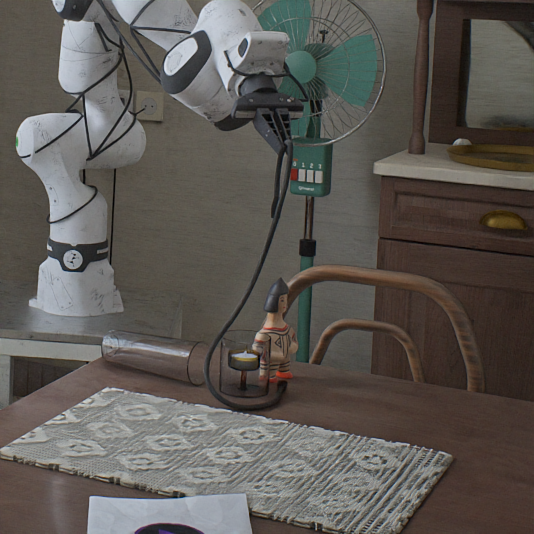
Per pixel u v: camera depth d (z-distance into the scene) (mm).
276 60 2034
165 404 1853
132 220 4039
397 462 1652
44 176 2614
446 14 3525
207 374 1865
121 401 1848
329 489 1561
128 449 1677
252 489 1549
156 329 2547
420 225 3149
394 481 1592
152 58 3968
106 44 2550
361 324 2190
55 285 2638
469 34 3500
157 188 3994
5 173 4229
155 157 3989
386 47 3651
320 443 1707
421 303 3161
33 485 1552
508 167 3094
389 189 3170
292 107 2009
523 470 1658
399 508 1518
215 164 3904
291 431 1744
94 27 2527
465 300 3112
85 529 1437
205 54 2089
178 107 3943
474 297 3104
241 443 1706
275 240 3838
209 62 2093
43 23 4126
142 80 3989
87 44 2541
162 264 4006
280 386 1919
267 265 3855
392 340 3195
